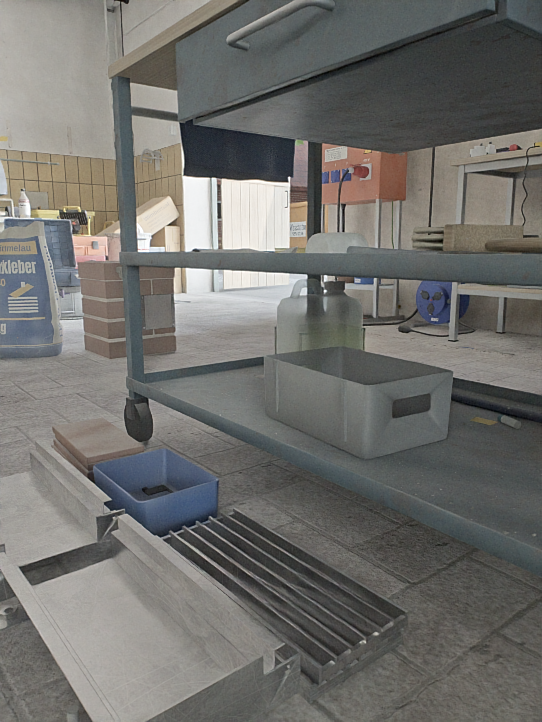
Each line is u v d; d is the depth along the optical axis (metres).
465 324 3.329
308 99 0.872
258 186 6.259
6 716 0.567
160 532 0.904
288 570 0.753
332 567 0.758
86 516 0.881
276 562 0.772
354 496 1.066
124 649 0.623
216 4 0.883
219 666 0.598
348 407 0.892
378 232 3.399
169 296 2.473
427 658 0.645
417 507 0.687
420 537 0.914
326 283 1.425
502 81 0.781
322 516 0.987
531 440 0.969
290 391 1.027
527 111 0.954
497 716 0.565
